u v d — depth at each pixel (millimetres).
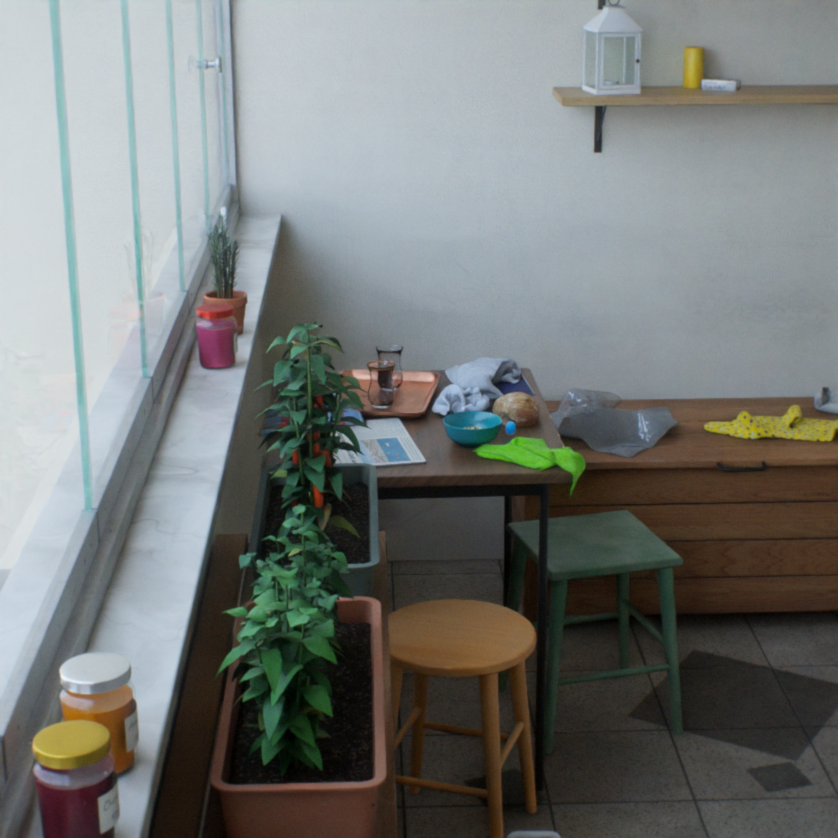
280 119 4275
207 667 2474
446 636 3173
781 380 4540
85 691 1585
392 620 3242
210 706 2357
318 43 4220
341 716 2075
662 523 4114
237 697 2091
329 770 1947
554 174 4345
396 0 4195
